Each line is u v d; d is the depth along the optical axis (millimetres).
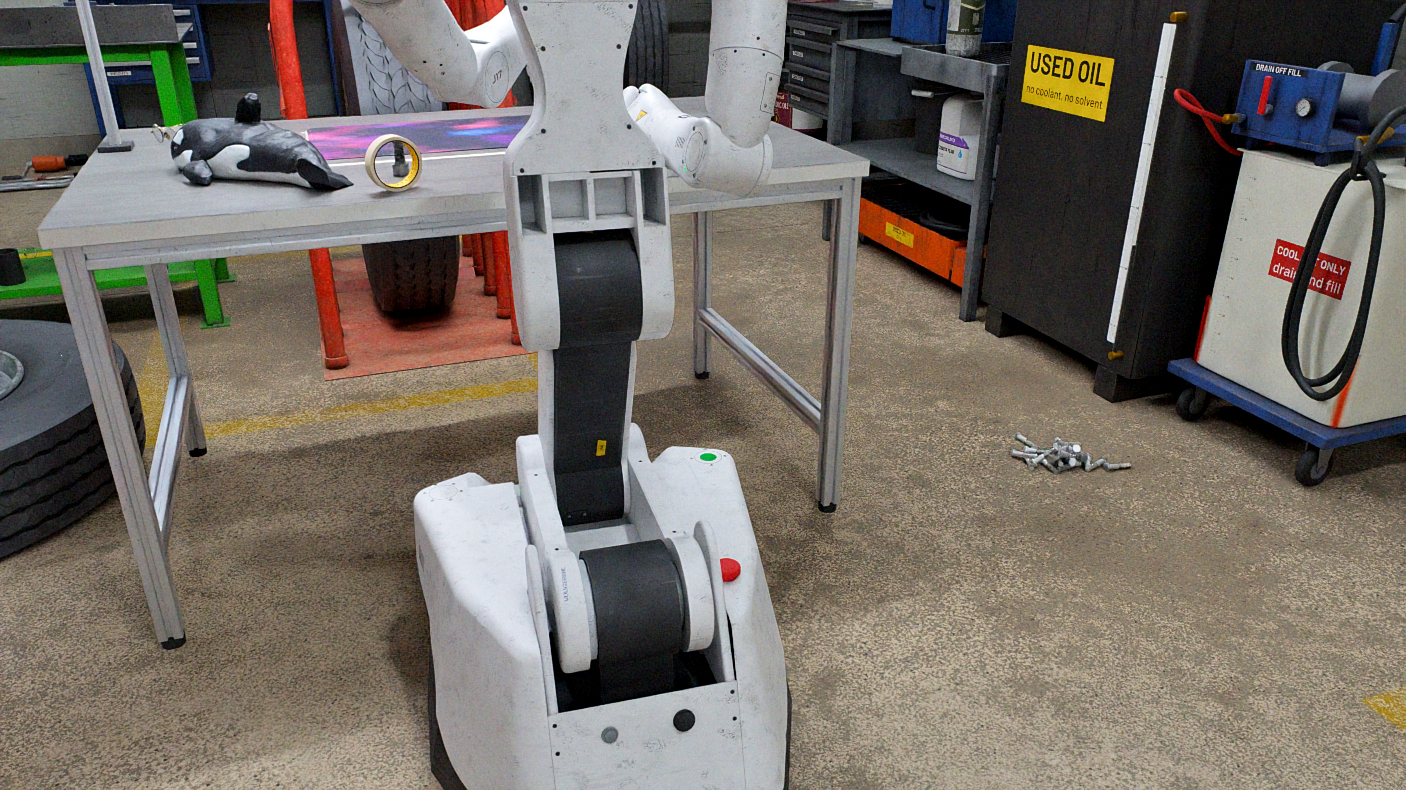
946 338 3329
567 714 1324
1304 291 2312
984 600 2046
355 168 1936
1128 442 2668
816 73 4436
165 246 1629
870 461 2571
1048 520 2320
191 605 2025
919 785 1608
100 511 2345
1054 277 3030
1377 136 2089
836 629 1961
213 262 3482
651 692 1406
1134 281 2731
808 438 2684
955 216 3918
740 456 2593
